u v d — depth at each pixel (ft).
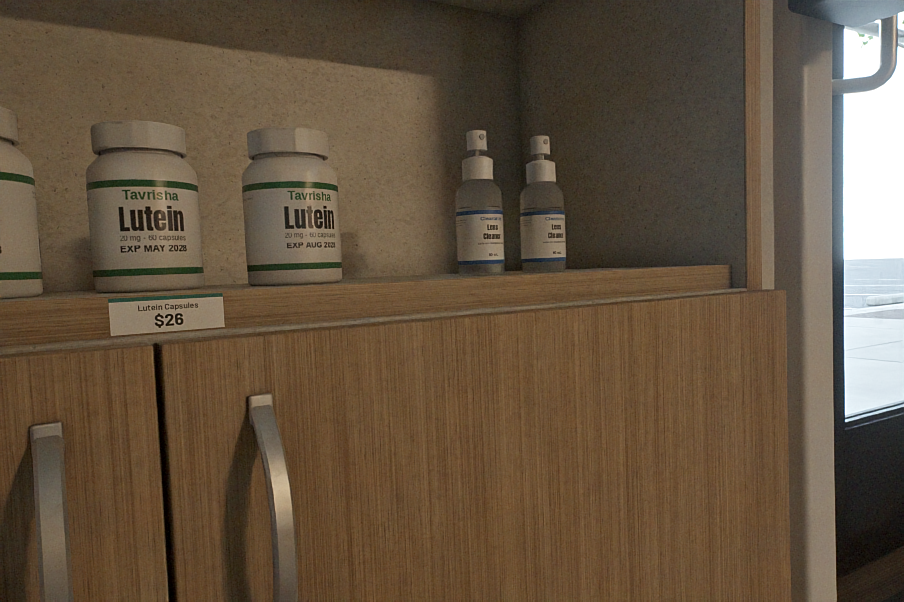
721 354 1.574
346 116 2.131
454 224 2.351
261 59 1.988
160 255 1.255
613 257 2.125
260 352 1.013
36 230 1.175
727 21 1.728
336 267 1.409
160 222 1.253
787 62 2.468
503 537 1.260
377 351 1.113
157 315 1.039
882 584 3.751
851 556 3.839
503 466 1.255
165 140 1.275
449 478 1.194
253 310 1.116
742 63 1.698
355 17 2.137
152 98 1.839
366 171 2.172
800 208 2.462
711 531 1.573
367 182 2.175
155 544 0.945
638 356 1.432
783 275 2.532
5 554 0.856
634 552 1.443
